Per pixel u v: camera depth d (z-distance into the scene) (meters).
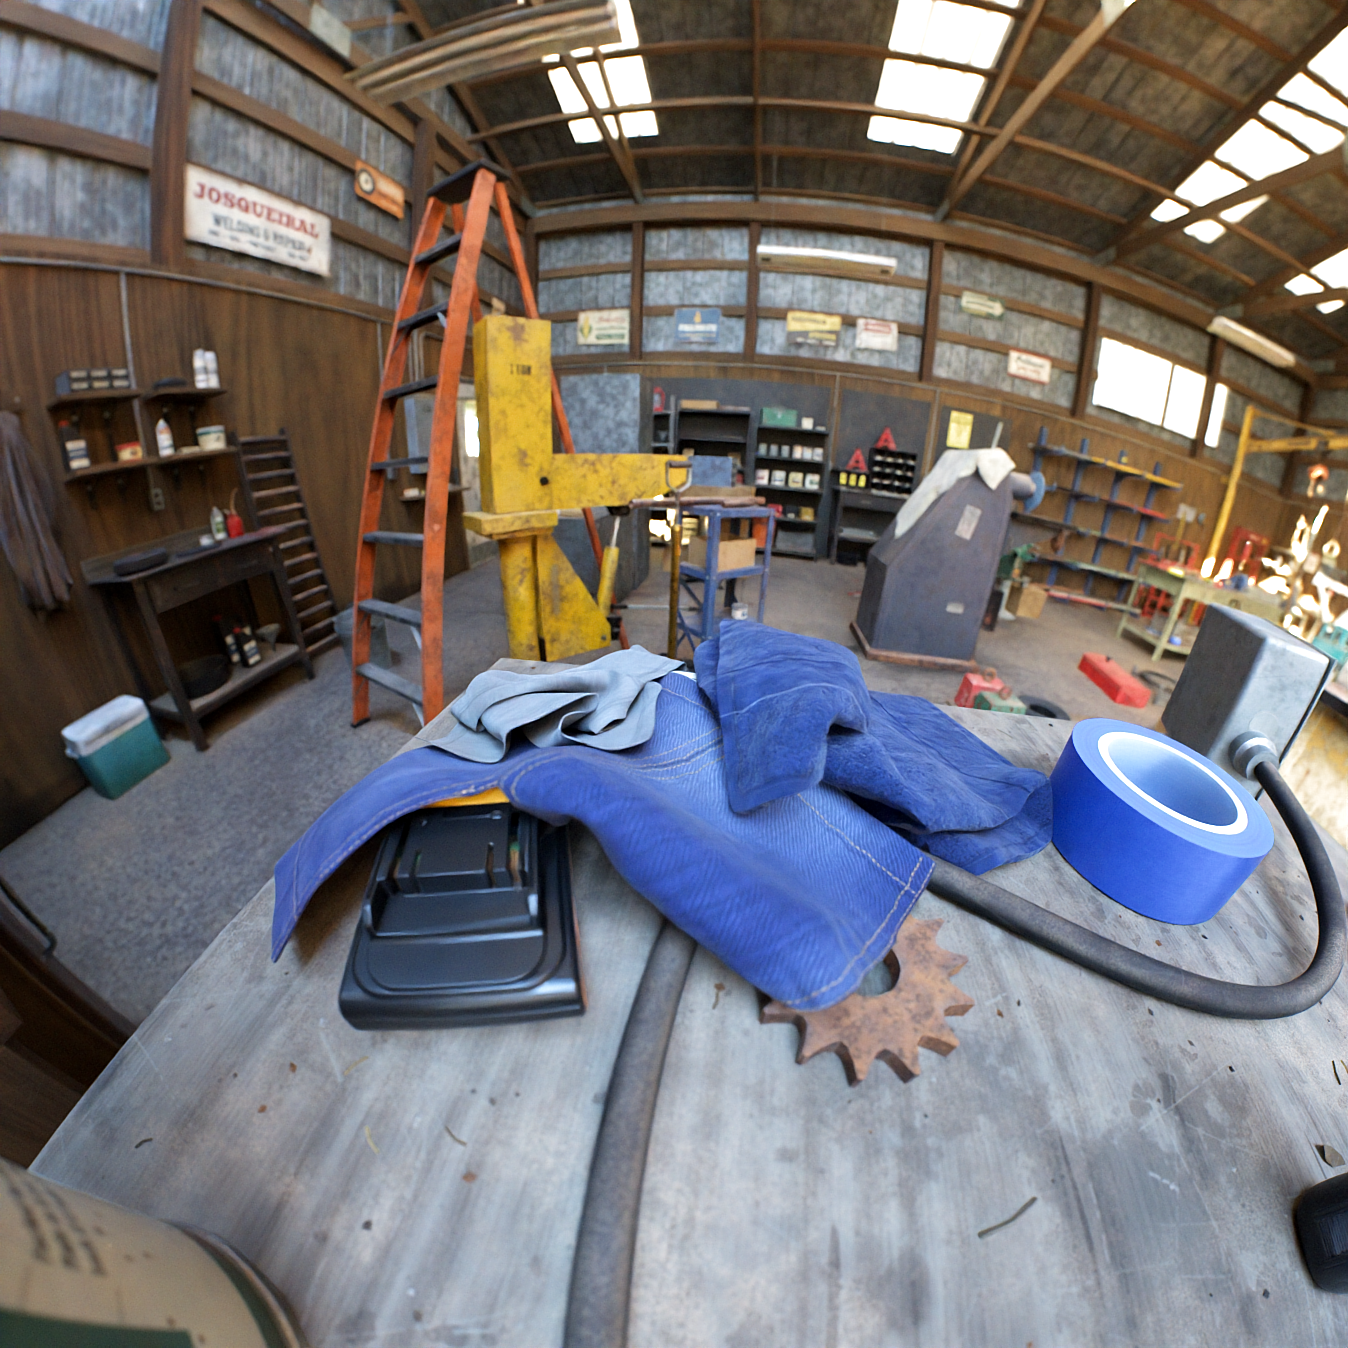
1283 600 2.801
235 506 2.051
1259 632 0.185
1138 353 3.813
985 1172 0.081
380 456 1.664
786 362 4.960
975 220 3.576
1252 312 2.601
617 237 4.483
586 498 1.798
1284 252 1.800
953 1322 0.051
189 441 1.662
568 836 0.183
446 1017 0.109
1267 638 0.176
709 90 2.619
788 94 2.567
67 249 0.750
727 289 4.649
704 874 0.130
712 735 0.225
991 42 1.502
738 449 5.466
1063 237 3.344
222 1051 0.096
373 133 1.993
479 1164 0.088
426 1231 0.070
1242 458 3.663
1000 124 2.264
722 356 5.051
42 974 0.325
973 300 4.096
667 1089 0.111
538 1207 0.080
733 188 3.930
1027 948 0.145
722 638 0.255
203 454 1.633
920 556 2.586
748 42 2.042
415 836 0.142
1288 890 0.139
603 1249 0.066
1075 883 0.170
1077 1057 0.104
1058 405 4.440
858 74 2.195
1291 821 0.145
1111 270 3.405
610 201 4.231
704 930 0.125
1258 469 3.889
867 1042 0.114
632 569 3.904
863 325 4.557
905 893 0.161
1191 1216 0.051
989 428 4.705
